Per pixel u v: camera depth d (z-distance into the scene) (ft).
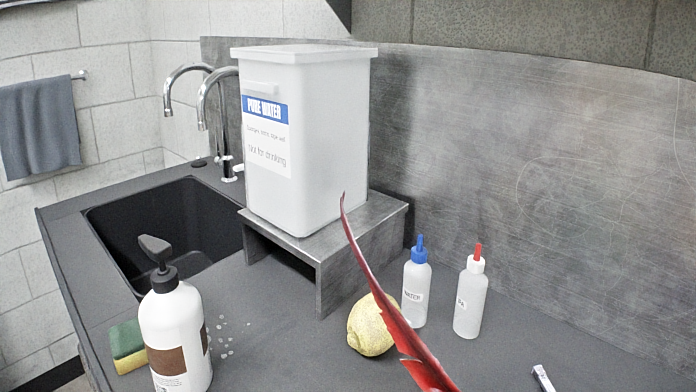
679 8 1.295
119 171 5.151
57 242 2.558
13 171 3.857
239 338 1.829
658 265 1.541
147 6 4.905
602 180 1.652
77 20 4.288
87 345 1.691
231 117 3.850
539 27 1.736
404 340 1.154
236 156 3.960
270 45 3.135
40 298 4.566
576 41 1.634
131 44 4.902
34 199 4.311
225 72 2.678
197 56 4.171
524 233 1.987
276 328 1.898
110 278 2.215
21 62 3.877
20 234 4.237
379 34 2.402
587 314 1.828
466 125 2.084
